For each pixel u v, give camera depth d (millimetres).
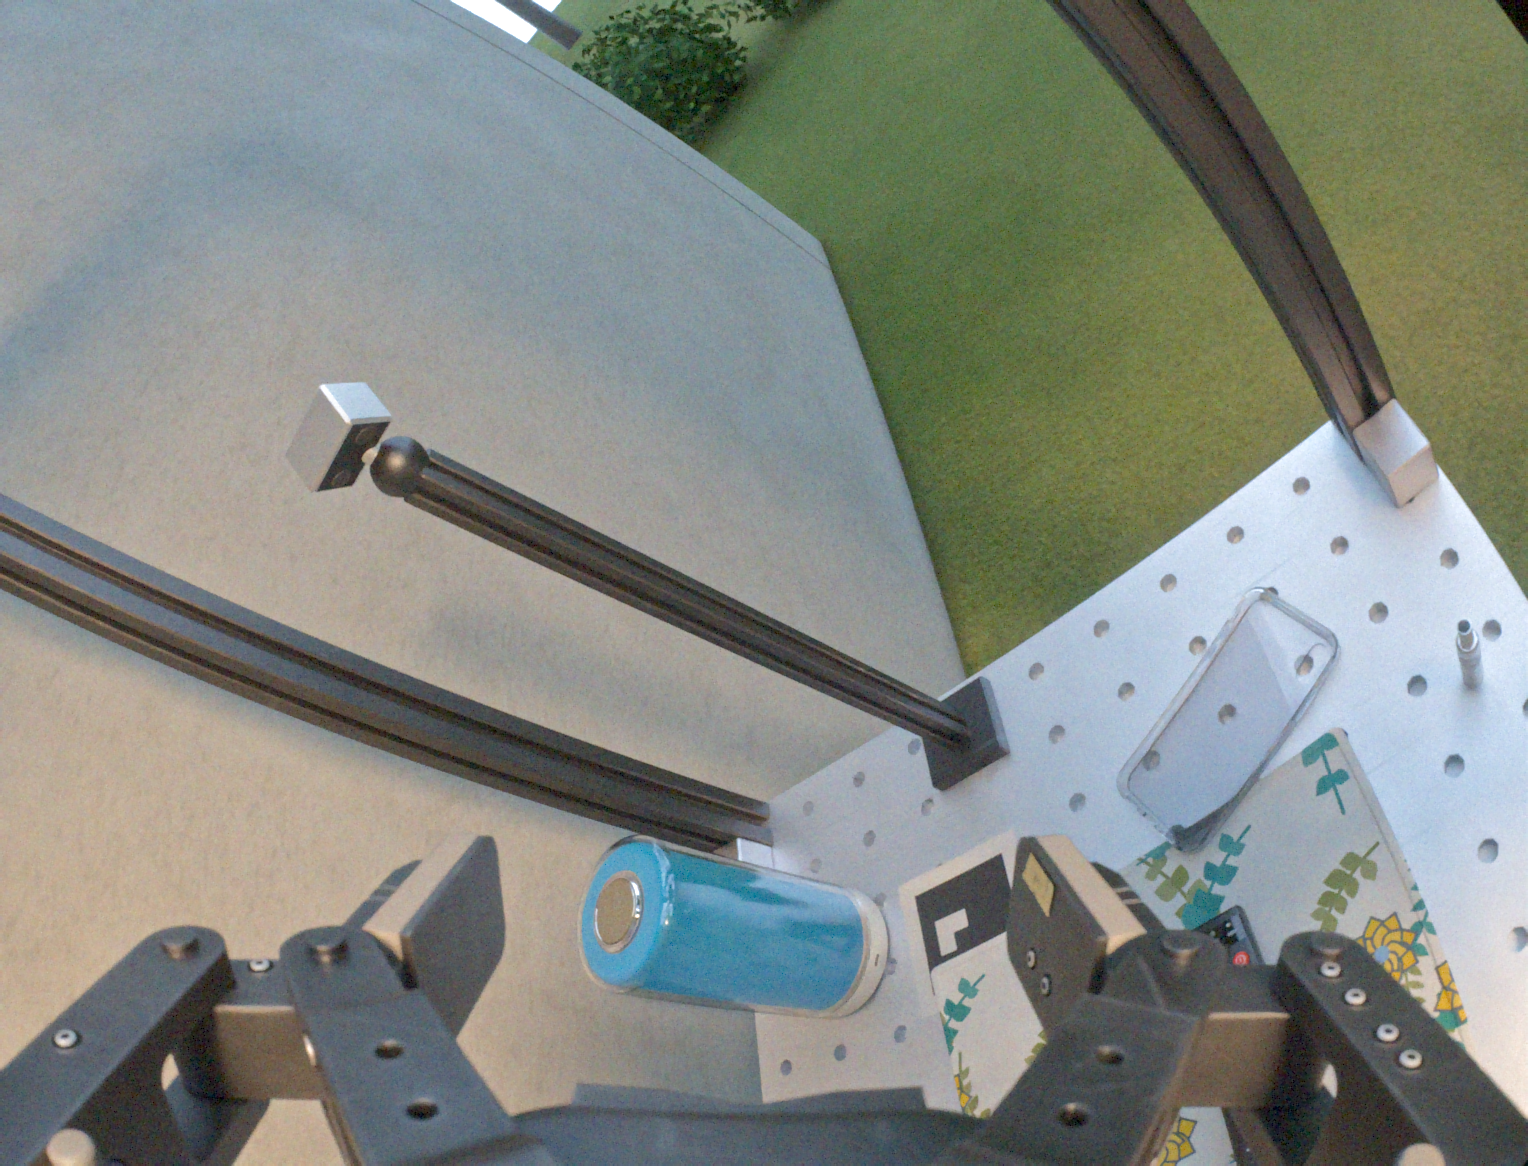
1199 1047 77
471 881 119
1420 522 362
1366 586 383
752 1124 63
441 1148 51
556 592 1066
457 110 1660
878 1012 541
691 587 451
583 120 2116
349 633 828
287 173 1147
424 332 1167
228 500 802
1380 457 364
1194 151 270
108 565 431
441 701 558
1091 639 531
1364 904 321
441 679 877
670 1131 62
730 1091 810
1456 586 334
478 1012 693
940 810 576
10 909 455
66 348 727
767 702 1226
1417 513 365
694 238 2088
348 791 734
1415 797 320
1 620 560
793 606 1412
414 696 546
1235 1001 77
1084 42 267
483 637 948
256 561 791
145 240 878
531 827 851
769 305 2149
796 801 692
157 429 775
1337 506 412
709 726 1117
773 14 4140
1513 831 266
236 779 661
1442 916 283
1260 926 364
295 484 875
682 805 651
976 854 537
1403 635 355
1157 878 427
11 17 839
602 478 1259
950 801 572
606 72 4044
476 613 960
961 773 562
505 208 1535
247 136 1126
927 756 589
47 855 501
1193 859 414
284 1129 515
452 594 951
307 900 647
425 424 1068
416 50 1723
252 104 1179
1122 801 468
